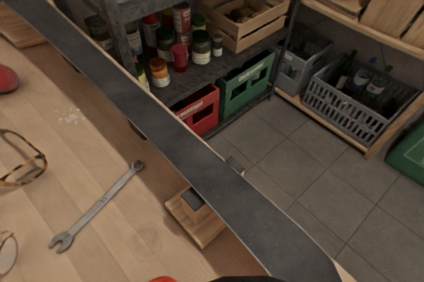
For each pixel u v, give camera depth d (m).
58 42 0.598
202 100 1.345
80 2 1.080
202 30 1.203
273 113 1.839
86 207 0.482
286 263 0.367
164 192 0.506
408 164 1.551
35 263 0.432
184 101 1.578
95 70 0.557
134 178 0.520
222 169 0.440
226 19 1.250
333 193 1.513
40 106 0.607
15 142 0.551
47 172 0.517
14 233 0.455
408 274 1.306
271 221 0.395
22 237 0.452
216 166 0.443
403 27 1.193
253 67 1.509
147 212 0.483
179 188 0.513
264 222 0.393
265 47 1.415
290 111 1.859
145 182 0.516
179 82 1.204
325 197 1.496
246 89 1.613
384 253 1.347
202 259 0.443
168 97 1.147
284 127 1.772
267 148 1.664
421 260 1.347
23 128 0.571
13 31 0.710
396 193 1.540
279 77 1.828
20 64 0.676
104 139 0.568
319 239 1.361
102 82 0.539
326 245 1.347
